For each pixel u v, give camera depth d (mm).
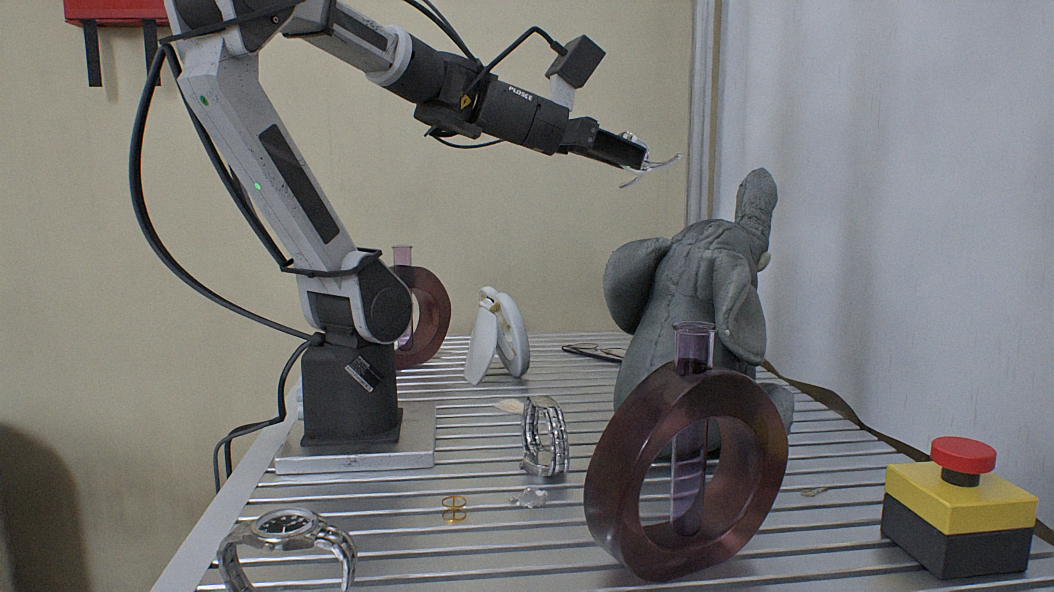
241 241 1226
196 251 1222
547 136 743
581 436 709
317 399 649
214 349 1256
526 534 516
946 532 444
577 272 1291
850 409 886
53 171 1176
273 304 1251
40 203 1183
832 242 836
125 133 1176
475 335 909
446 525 529
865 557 480
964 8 593
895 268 685
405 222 1246
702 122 1132
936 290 640
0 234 1186
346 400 649
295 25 569
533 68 1218
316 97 1194
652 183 1274
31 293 1209
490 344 868
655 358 637
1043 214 525
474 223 1258
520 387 876
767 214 722
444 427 742
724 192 1149
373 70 654
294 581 455
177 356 1252
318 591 444
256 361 1267
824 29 816
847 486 598
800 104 860
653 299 675
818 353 868
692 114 1124
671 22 1225
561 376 920
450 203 1247
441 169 1235
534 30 730
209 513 552
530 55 1214
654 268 676
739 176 1100
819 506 562
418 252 1258
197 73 510
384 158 1223
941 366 636
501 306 863
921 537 467
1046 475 519
